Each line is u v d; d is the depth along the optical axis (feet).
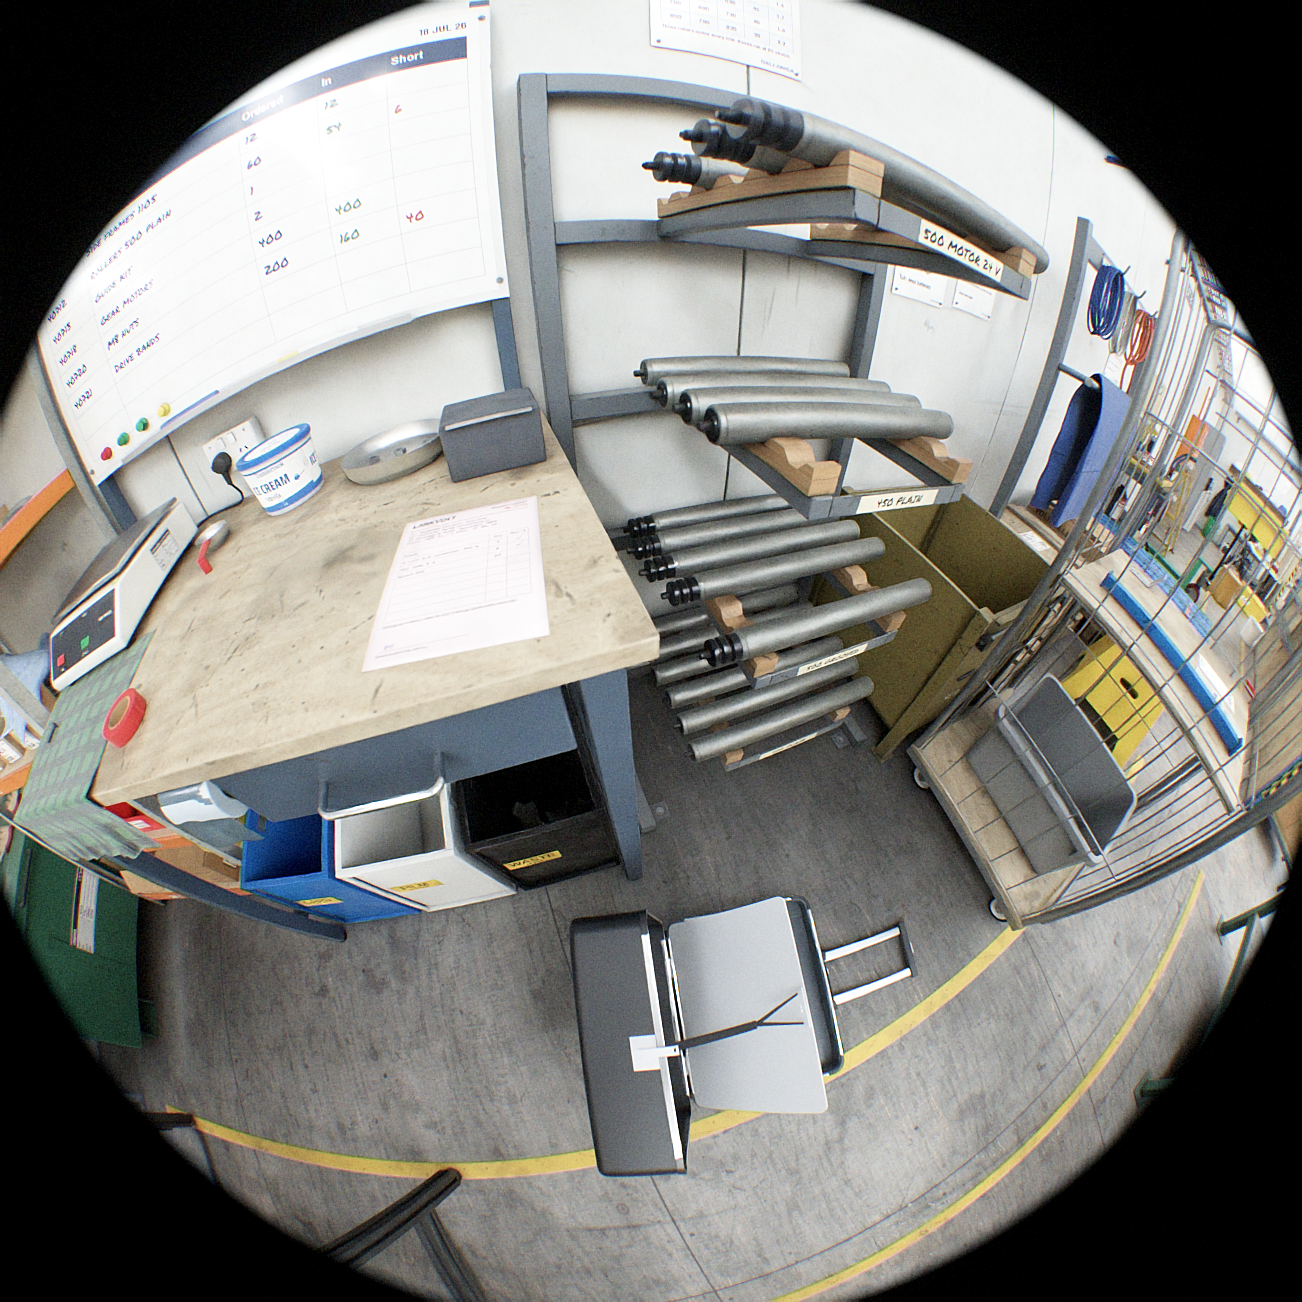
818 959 2.555
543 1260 0.860
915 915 2.833
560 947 2.875
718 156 0.686
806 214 0.778
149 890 1.992
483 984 2.625
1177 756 3.183
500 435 1.440
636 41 0.637
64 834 0.543
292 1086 1.596
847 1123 1.704
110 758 0.656
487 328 1.845
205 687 0.864
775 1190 1.364
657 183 1.429
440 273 1.412
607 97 0.912
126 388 0.864
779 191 0.787
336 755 0.928
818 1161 1.502
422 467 1.666
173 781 0.694
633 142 1.201
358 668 0.908
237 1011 1.919
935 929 2.712
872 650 3.735
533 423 1.451
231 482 1.638
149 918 2.177
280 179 0.643
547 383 2.066
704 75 0.863
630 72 0.819
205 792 0.857
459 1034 2.313
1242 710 0.943
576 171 1.286
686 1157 1.160
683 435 2.771
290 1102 1.467
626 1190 1.456
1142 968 1.624
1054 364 2.113
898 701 3.519
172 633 1.034
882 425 1.556
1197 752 0.930
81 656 0.805
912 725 3.394
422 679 0.885
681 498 3.170
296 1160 1.020
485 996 2.558
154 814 1.419
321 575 1.174
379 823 2.702
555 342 1.903
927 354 2.669
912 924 2.785
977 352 2.714
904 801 3.567
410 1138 1.573
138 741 0.715
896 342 2.540
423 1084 1.957
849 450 3.064
